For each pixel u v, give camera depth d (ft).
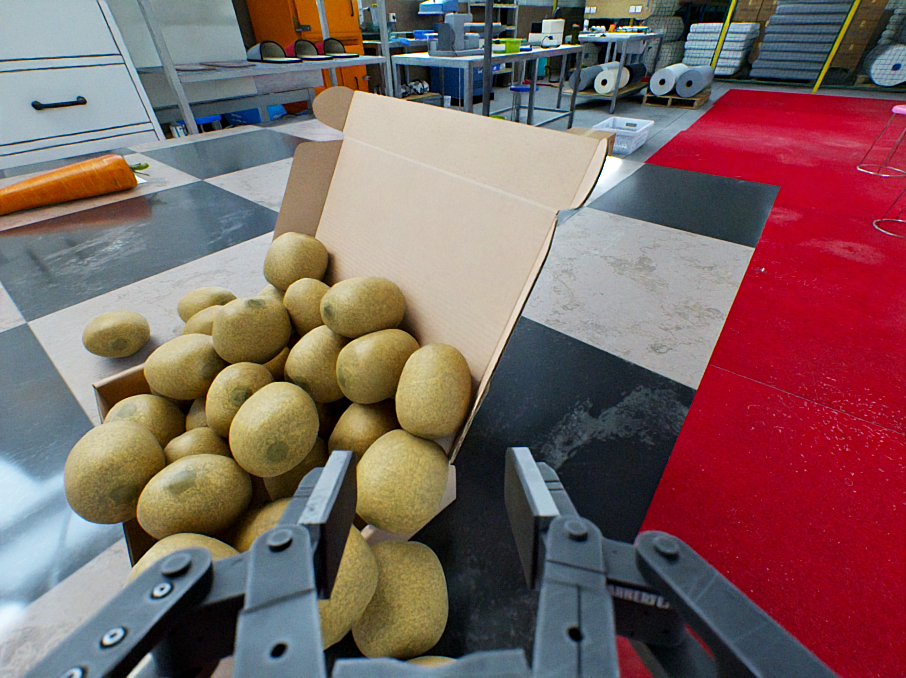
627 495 0.835
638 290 1.464
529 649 0.632
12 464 0.900
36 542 0.765
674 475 3.548
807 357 4.770
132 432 0.666
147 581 0.249
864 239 7.292
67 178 2.120
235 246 1.763
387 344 0.716
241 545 0.625
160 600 0.236
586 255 1.682
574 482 0.859
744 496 3.390
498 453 0.917
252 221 1.981
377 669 0.206
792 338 5.053
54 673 0.195
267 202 2.187
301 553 0.274
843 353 4.823
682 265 1.610
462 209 0.765
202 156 2.932
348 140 1.031
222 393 0.742
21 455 0.919
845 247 7.042
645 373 1.122
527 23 24.585
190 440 0.742
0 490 0.850
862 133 13.923
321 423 0.840
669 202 2.160
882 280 6.155
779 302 5.692
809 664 0.205
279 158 2.881
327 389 0.786
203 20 5.417
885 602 2.772
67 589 0.702
